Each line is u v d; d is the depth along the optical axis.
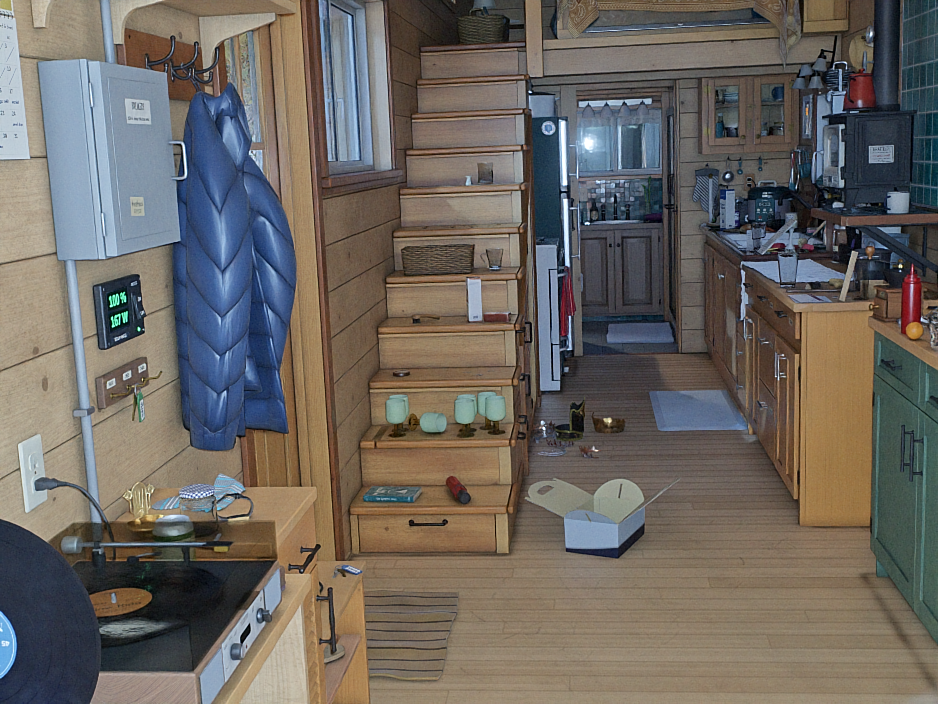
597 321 9.935
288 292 2.740
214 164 2.461
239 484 2.401
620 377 7.535
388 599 3.929
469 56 6.529
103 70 1.979
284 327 2.760
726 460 5.483
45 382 1.978
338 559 4.145
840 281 4.743
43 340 1.974
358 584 3.036
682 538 4.433
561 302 7.124
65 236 2.019
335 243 4.261
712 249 7.551
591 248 9.805
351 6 5.276
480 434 4.622
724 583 3.966
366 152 5.492
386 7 5.399
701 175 8.020
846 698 3.122
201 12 2.724
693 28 6.409
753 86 7.627
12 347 1.868
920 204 4.767
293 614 1.851
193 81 2.701
